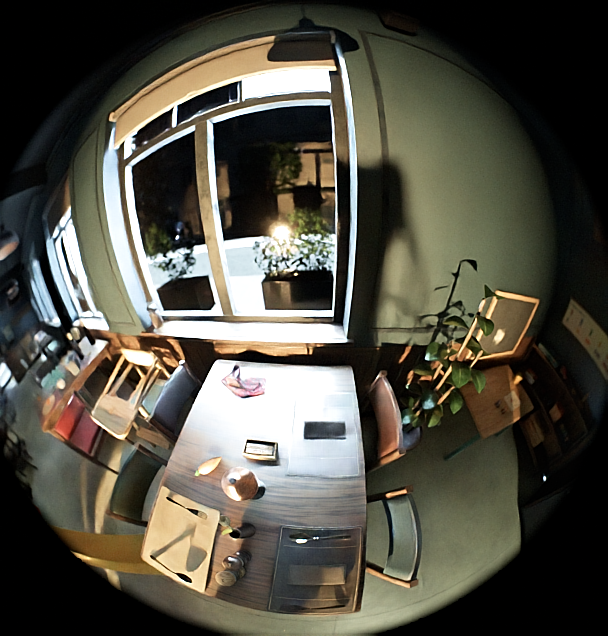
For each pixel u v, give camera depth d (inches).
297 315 41.67
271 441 22.88
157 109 12.34
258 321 43.41
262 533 12.02
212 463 19.27
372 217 23.58
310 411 28.49
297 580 5.61
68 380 26.56
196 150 22.19
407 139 15.18
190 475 17.98
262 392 31.82
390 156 17.61
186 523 11.03
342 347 37.74
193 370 48.30
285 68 10.19
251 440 23.05
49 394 18.10
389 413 24.14
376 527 23.15
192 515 12.43
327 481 18.52
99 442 24.68
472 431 37.85
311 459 21.45
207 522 12.08
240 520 13.37
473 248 22.40
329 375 35.13
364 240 25.75
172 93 10.58
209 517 12.83
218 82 11.30
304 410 28.72
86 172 14.42
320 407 29.02
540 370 25.87
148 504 23.21
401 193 20.64
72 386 25.88
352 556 8.27
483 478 21.68
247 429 25.95
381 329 34.25
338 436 24.04
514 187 11.62
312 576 6.12
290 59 8.64
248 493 12.50
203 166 24.39
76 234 24.38
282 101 16.75
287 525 13.13
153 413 22.64
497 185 13.63
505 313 27.39
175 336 39.67
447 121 10.42
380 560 13.71
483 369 39.30
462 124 9.42
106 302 37.96
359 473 18.77
